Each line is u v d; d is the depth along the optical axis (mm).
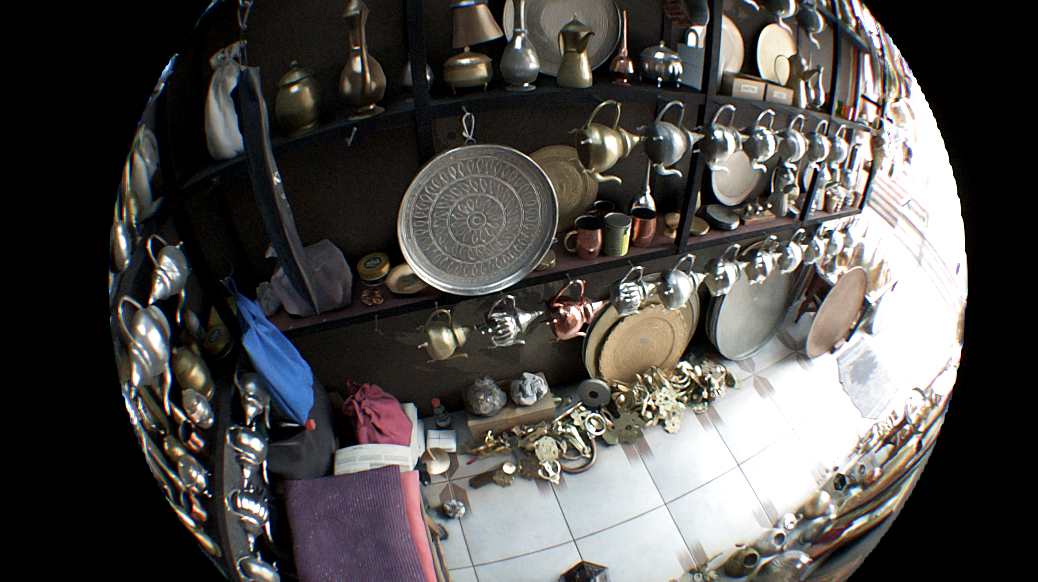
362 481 833
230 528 587
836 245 1387
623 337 1633
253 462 630
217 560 292
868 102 1278
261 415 918
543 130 1012
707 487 1356
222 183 754
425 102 666
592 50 874
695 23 636
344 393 1407
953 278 1828
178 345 689
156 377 522
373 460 1027
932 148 1878
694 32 807
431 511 1313
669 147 774
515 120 970
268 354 722
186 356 573
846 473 1155
